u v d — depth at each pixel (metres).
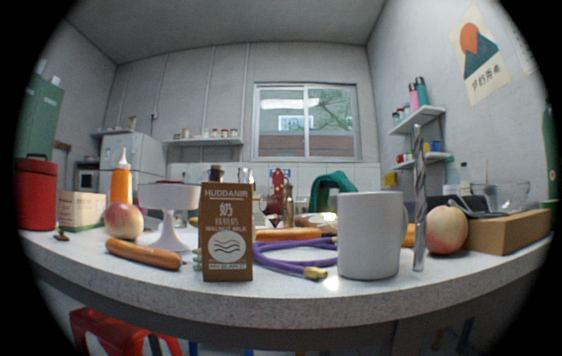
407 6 1.505
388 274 0.237
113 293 0.204
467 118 1.067
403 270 0.263
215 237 0.243
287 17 2.347
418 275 0.234
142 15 1.964
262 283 0.244
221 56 2.814
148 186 0.337
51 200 0.326
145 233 0.527
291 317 0.201
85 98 2.281
